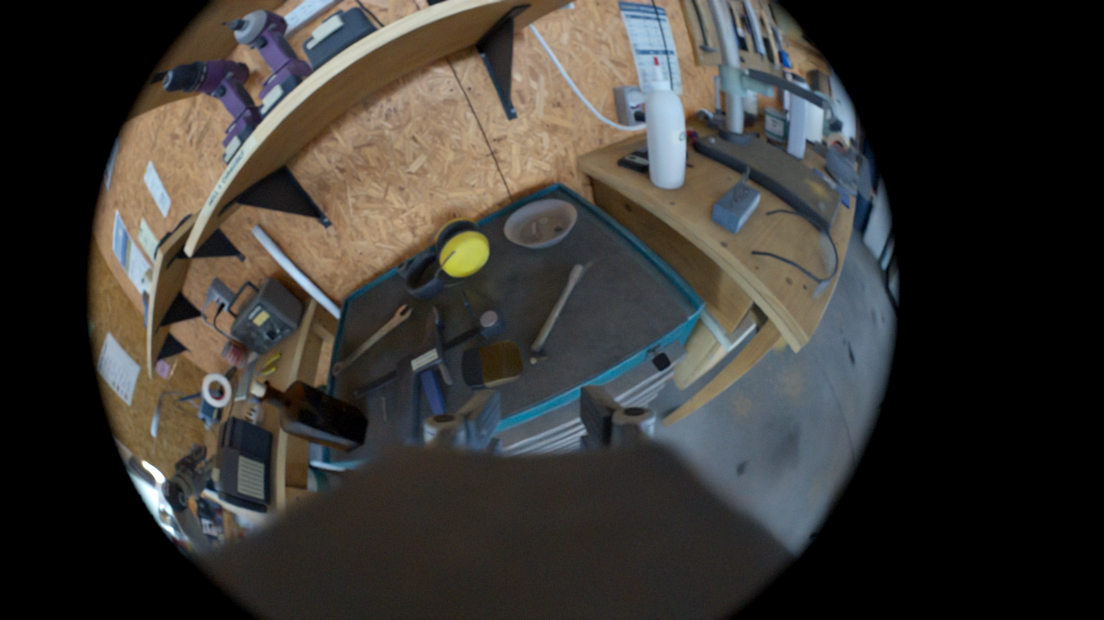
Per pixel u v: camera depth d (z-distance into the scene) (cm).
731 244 23.6
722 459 54.1
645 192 36.9
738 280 23.0
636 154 43.8
